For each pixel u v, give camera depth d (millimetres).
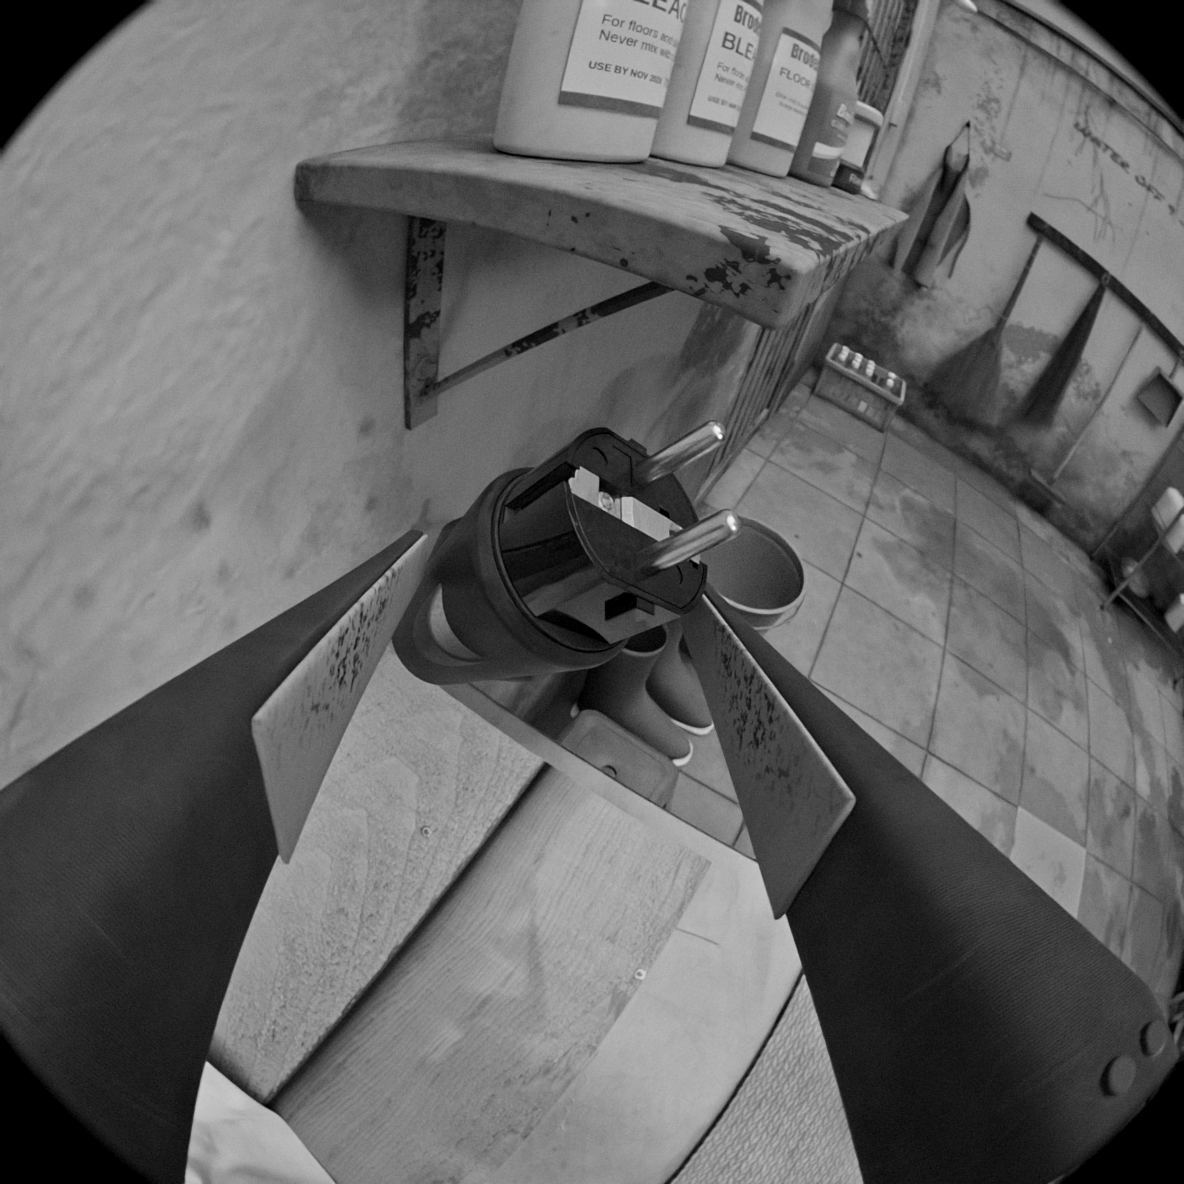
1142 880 1013
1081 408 1824
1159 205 834
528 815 291
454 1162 152
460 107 191
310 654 56
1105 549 2104
